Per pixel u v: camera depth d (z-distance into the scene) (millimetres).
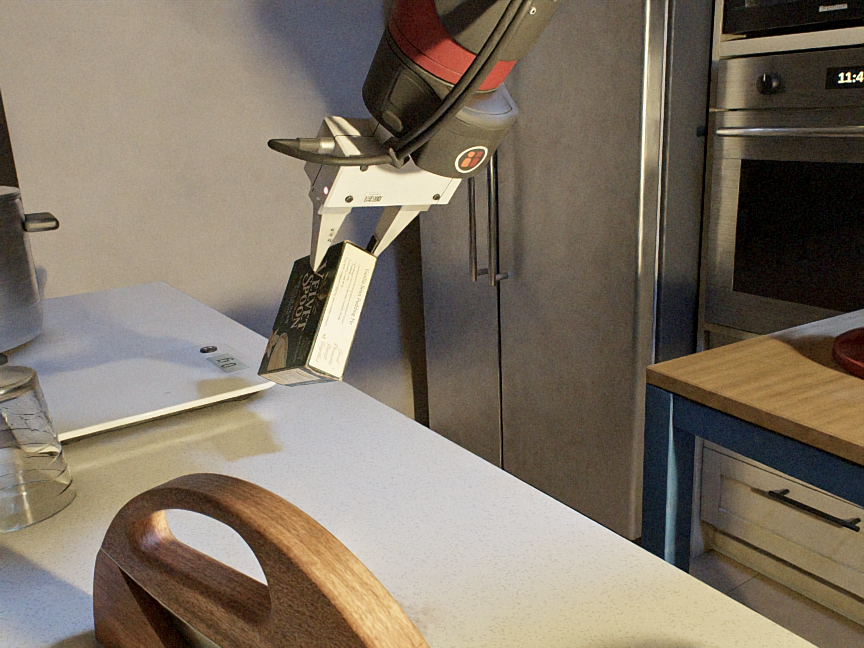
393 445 625
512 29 415
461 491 547
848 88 1477
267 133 2343
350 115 2484
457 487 552
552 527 496
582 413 1999
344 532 501
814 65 1522
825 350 736
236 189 2323
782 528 1832
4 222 869
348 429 660
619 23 1671
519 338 2156
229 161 2295
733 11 1655
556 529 494
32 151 2005
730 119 1691
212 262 2326
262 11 2263
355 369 2685
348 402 720
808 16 1528
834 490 570
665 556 737
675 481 720
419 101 483
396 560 468
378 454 610
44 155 2022
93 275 2146
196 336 954
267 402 729
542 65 1885
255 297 2425
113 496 563
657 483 728
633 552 466
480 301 2275
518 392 2206
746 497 1899
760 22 1611
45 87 1994
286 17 2306
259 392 756
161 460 617
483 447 2406
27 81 1969
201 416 703
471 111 471
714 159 1742
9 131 1969
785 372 684
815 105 1534
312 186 557
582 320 1935
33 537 513
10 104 1958
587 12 1738
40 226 916
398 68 483
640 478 1908
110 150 2108
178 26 2143
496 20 443
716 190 1752
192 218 2267
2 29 1919
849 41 1480
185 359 808
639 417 1859
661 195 1760
